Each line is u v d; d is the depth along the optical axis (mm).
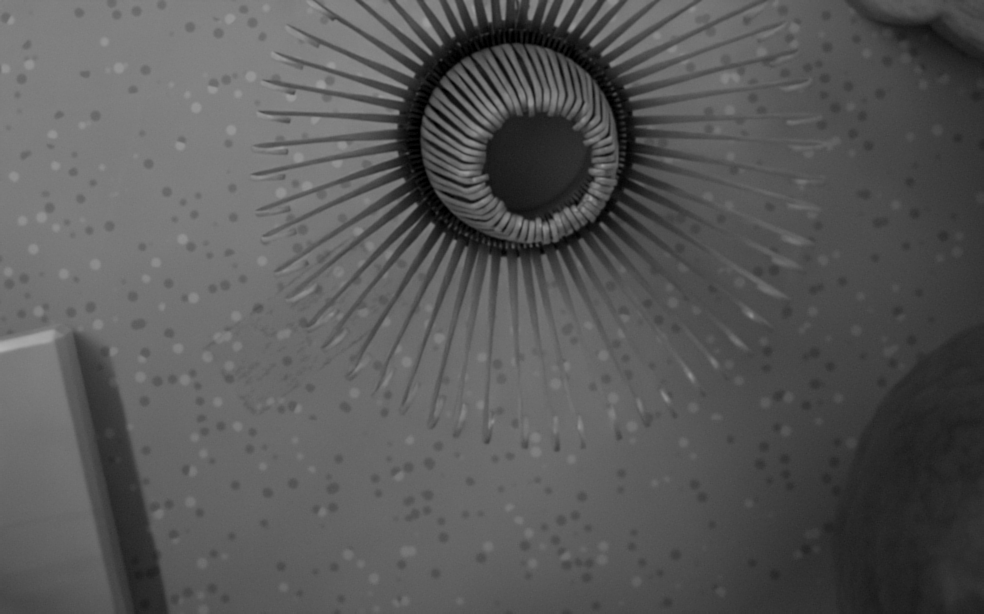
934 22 312
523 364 325
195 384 328
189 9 328
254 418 327
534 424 325
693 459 324
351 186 326
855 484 270
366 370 326
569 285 325
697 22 323
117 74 329
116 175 329
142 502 329
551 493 325
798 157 322
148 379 329
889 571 256
